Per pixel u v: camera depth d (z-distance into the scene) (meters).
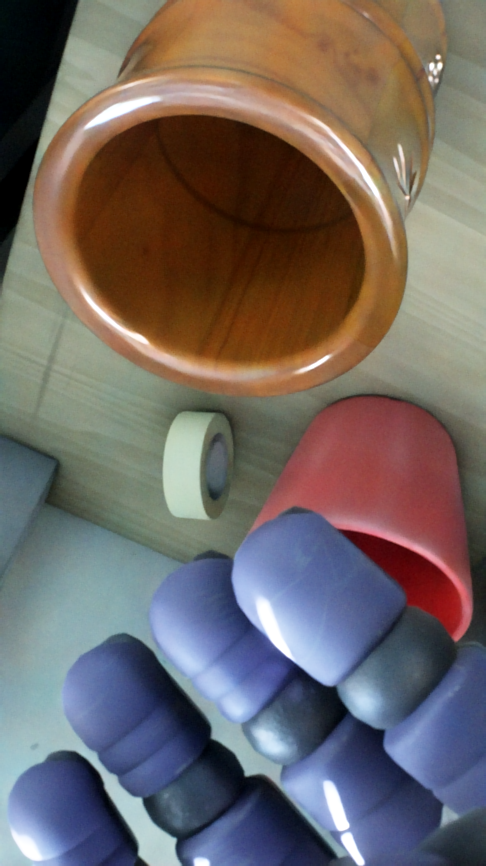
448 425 0.461
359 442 0.425
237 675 0.108
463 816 0.064
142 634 0.585
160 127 0.301
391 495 0.398
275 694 0.108
